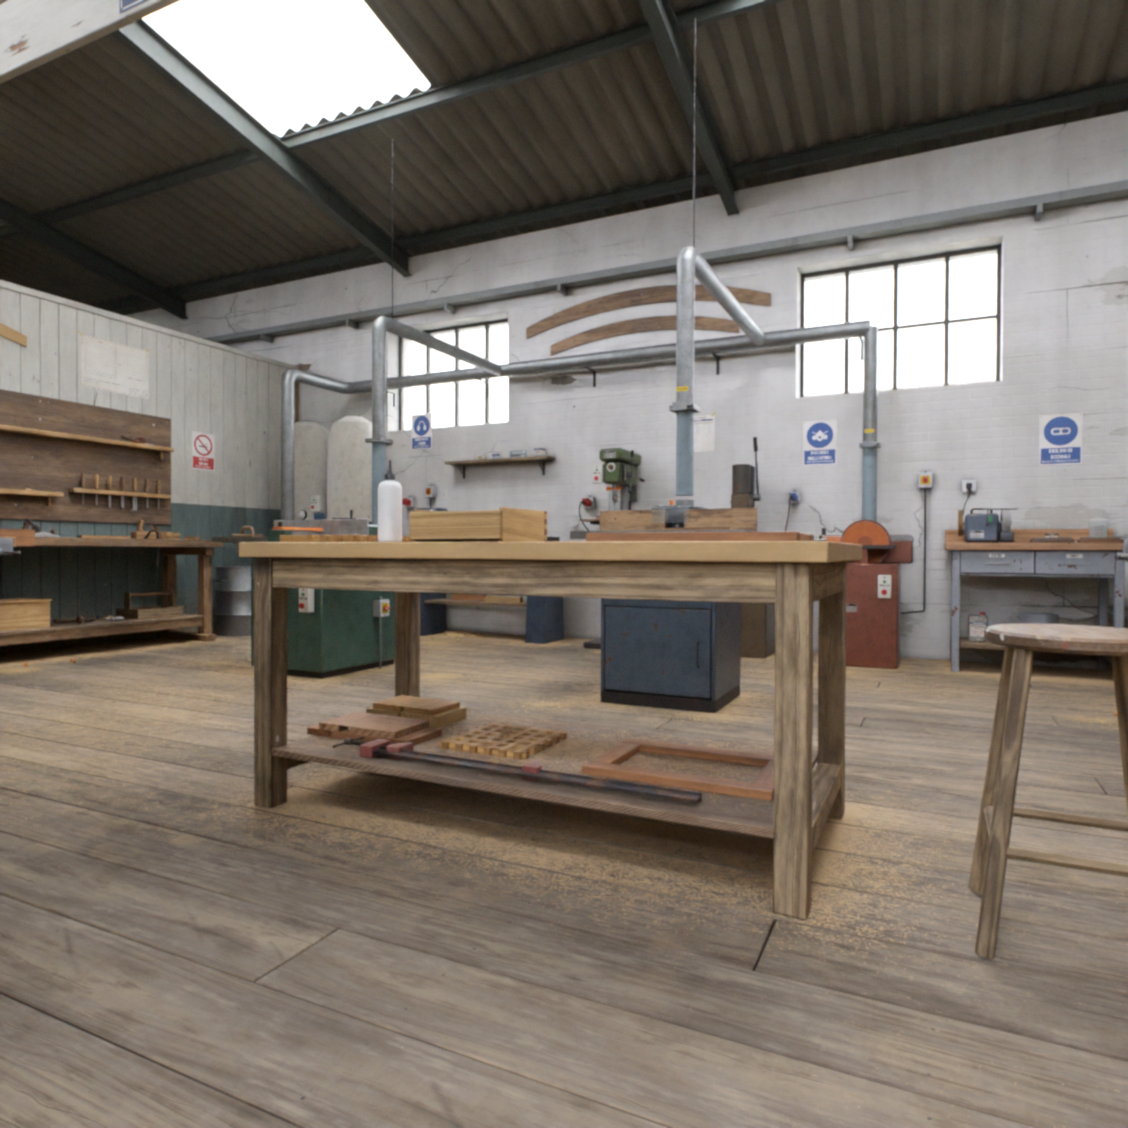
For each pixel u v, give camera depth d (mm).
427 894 1727
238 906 1664
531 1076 1131
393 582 2091
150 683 4433
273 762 2300
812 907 1670
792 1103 1077
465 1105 1070
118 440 6409
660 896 1721
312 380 7282
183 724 3403
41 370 5872
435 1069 1144
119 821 2182
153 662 5258
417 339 5815
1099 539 4666
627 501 6352
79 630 5556
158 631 6767
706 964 1438
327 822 2180
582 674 4813
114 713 3619
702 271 4375
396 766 2110
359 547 2106
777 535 1687
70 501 6059
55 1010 1287
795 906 1621
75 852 1964
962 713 3690
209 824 2161
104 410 6300
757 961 1465
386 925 1583
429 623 7013
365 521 4776
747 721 3498
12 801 2352
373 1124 1034
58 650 5861
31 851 1963
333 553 2147
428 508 6999
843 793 2241
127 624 5886
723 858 1936
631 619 3848
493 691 4220
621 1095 1091
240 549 2308
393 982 1374
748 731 3303
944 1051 1190
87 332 6187
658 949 1492
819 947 1502
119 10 2407
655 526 4088
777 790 1635
